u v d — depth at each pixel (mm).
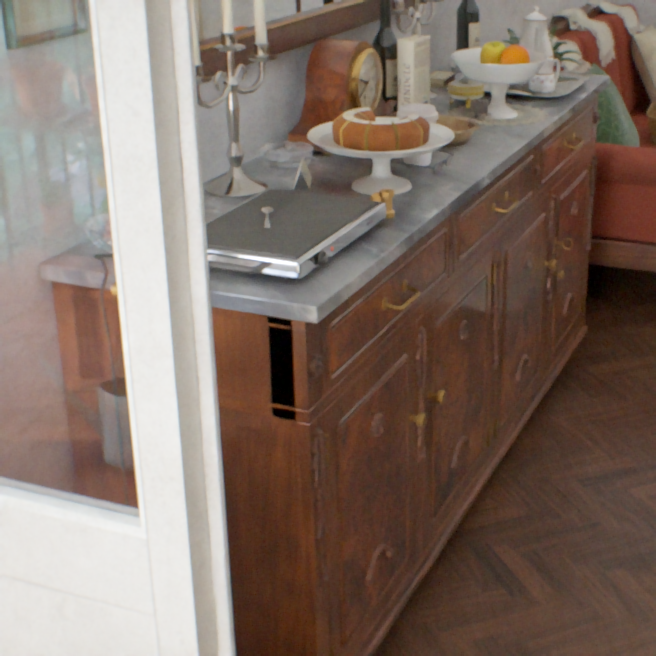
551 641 2516
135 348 1411
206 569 1546
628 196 4088
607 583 2713
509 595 2667
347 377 2056
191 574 1511
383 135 2307
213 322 1928
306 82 2727
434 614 2600
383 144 2313
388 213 2240
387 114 2933
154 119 1291
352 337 2041
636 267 4166
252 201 2178
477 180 2501
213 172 2502
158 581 1535
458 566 2772
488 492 3086
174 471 1458
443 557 2806
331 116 2706
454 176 2524
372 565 2278
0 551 1624
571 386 3684
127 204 1342
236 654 2176
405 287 2241
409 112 2539
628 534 2905
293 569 2053
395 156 2290
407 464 2408
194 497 1490
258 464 1999
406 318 2296
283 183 2461
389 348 2230
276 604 2096
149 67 1269
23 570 1621
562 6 4997
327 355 1959
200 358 1445
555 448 3310
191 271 1404
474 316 2702
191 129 1335
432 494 2595
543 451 3294
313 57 2724
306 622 2086
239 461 2011
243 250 1927
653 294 4429
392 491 2344
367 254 2052
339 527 2110
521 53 2985
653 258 4132
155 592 1544
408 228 2189
